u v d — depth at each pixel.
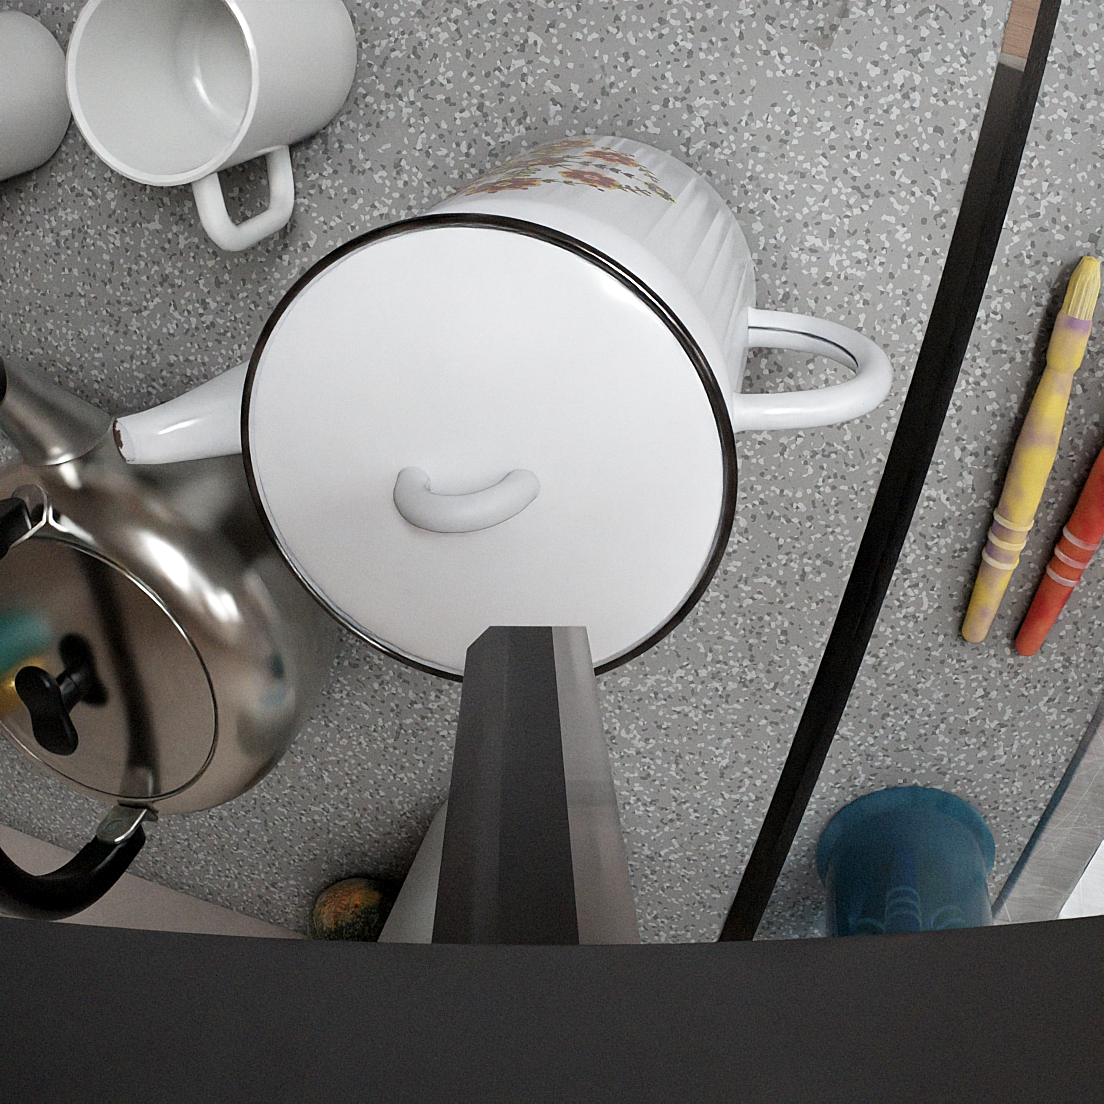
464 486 0.293
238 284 0.494
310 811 0.642
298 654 0.487
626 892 0.057
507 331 0.274
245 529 0.471
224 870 0.687
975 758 0.526
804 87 0.403
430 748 0.597
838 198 0.421
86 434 0.458
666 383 0.275
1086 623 0.480
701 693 0.543
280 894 0.685
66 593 0.451
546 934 0.053
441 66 0.429
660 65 0.412
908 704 0.520
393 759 0.607
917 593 0.493
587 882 0.058
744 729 0.547
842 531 0.487
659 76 0.414
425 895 0.530
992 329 0.430
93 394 0.539
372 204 0.463
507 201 0.304
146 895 0.706
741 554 0.503
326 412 0.295
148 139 0.402
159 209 0.484
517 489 0.280
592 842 0.062
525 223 0.264
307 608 0.495
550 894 0.057
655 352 0.272
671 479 0.285
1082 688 0.496
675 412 0.277
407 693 0.583
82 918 0.678
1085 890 0.658
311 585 0.330
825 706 0.588
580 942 0.053
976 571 0.481
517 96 0.429
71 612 0.453
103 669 0.461
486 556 0.302
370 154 0.453
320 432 0.299
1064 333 0.407
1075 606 0.478
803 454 0.474
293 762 0.626
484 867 0.059
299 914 0.690
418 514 0.276
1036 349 0.430
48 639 0.461
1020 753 0.519
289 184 0.443
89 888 0.463
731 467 0.281
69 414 0.449
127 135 0.393
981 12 0.374
